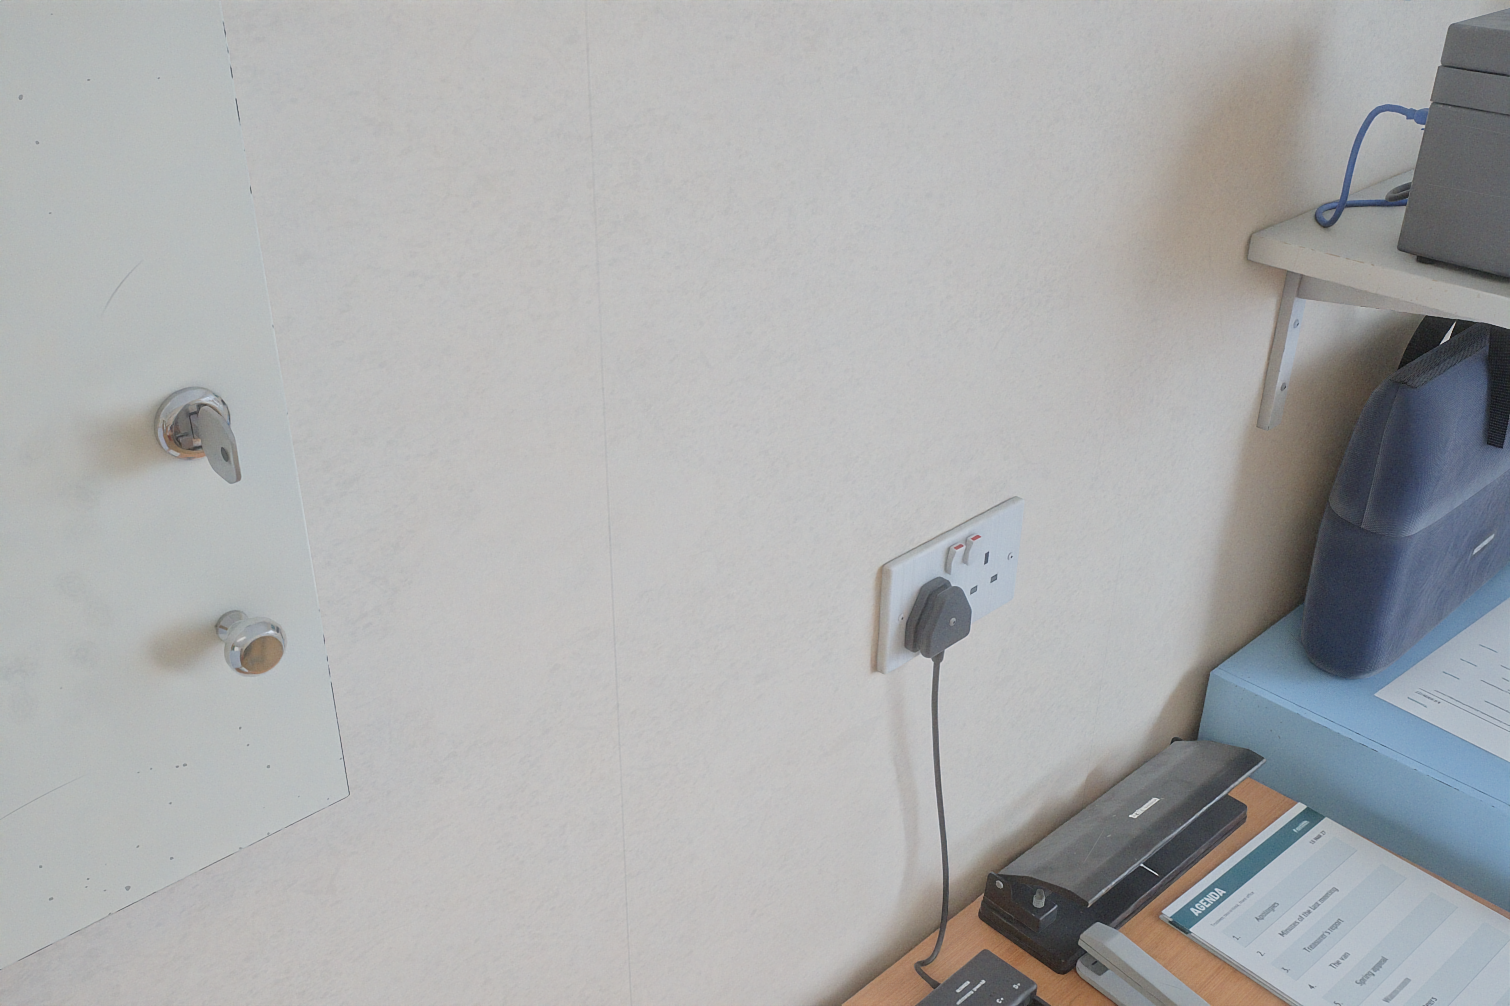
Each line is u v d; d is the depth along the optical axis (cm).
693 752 86.0
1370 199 120.8
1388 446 121.8
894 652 96.2
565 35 61.4
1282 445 132.9
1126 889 115.4
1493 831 118.8
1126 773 134.6
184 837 52.1
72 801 48.4
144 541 46.8
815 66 72.6
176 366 45.5
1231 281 113.7
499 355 65.0
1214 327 114.4
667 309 71.4
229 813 53.1
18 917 48.5
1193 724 142.3
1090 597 116.1
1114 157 95.2
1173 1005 102.6
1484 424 128.4
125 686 48.2
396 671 67.4
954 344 89.9
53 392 43.0
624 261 68.3
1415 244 105.0
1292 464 136.2
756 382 78.0
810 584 88.2
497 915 78.7
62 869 49.0
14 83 39.3
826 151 75.4
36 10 39.0
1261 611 144.3
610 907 85.6
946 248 85.8
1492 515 139.6
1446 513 128.6
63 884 49.2
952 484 95.5
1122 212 98.4
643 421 73.0
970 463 96.2
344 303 58.5
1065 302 97.4
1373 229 113.2
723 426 77.4
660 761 84.0
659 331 71.5
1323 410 136.9
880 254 81.6
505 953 80.3
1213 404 119.4
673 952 92.1
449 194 60.1
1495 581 150.1
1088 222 95.8
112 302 43.3
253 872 65.7
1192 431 118.4
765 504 82.4
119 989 62.8
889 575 92.7
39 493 43.8
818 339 80.4
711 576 81.2
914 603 95.6
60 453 43.8
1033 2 83.2
